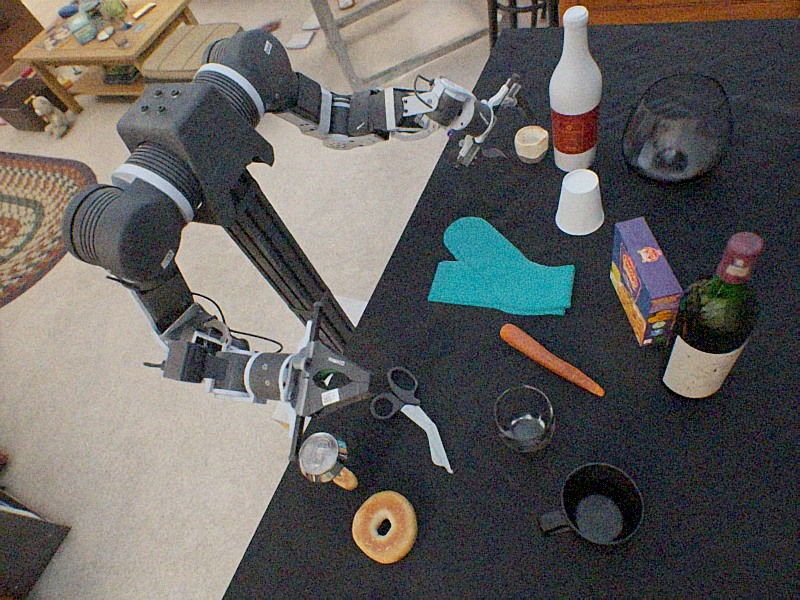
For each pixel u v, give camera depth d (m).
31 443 2.038
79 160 3.169
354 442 0.784
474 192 0.995
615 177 0.920
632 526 0.599
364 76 2.799
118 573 1.643
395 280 0.932
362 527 0.687
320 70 2.959
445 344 0.832
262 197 0.786
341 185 2.363
